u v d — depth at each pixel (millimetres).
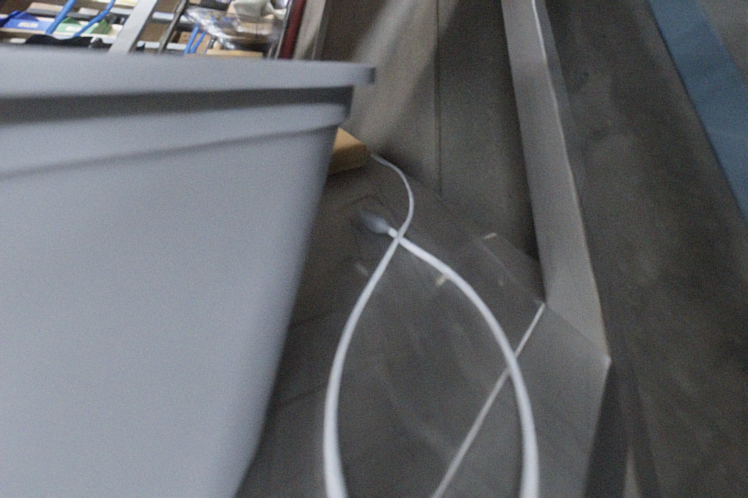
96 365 64
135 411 67
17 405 57
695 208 150
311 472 89
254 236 92
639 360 152
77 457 60
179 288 77
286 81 97
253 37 1725
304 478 87
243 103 95
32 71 59
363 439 97
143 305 71
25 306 59
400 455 93
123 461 64
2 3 1688
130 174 74
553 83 189
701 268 142
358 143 412
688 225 150
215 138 87
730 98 122
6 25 1745
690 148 157
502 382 116
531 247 218
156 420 69
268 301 92
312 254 195
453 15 398
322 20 1106
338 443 96
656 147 170
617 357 130
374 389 112
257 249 91
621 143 186
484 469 90
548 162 175
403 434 98
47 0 1997
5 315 58
